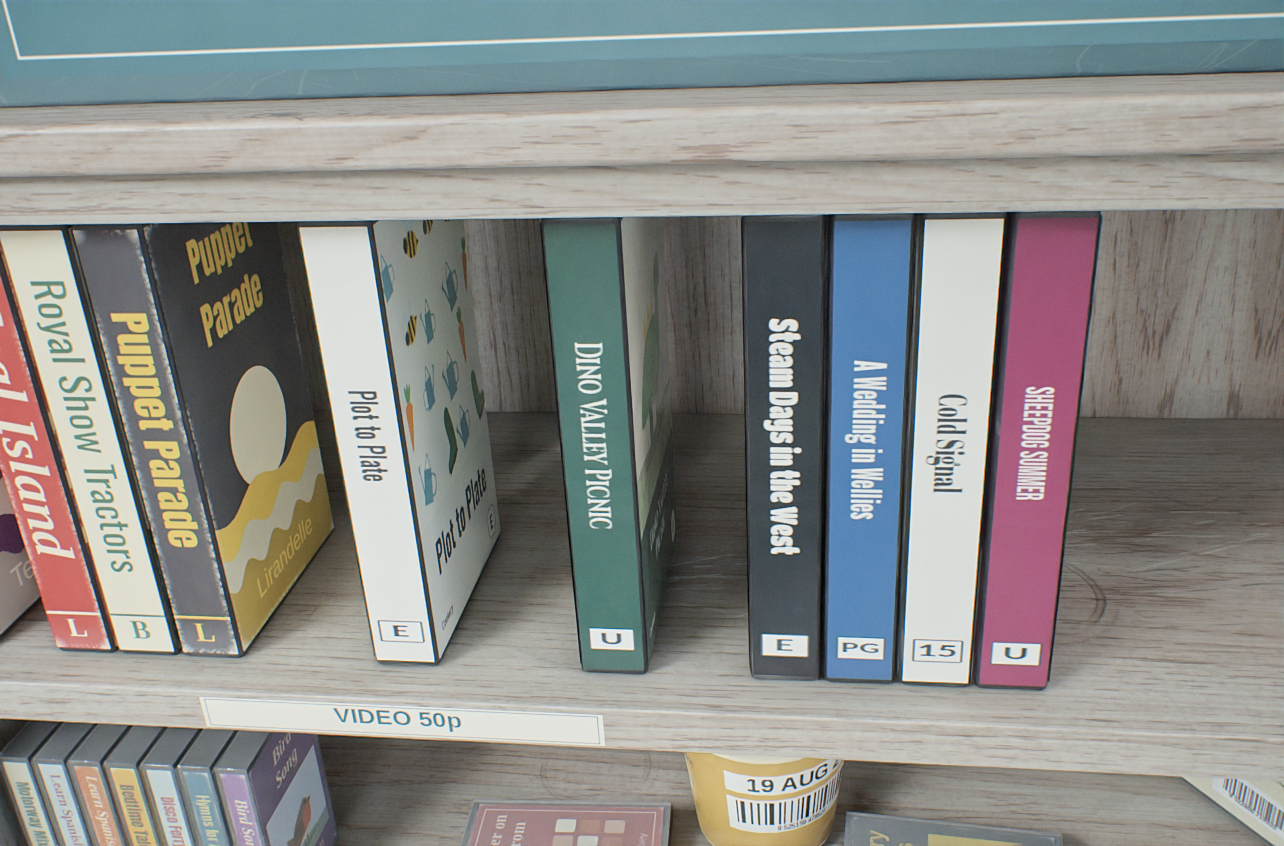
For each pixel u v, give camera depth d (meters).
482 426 0.558
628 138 0.355
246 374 0.510
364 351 0.439
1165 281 0.647
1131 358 0.668
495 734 0.481
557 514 0.613
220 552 0.489
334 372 0.444
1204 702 0.456
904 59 0.366
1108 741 0.445
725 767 0.593
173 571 0.494
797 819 0.608
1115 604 0.517
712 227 0.667
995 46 0.360
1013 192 0.359
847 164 0.362
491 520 0.576
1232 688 0.462
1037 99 0.338
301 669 0.503
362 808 0.680
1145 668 0.476
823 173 0.364
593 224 0.407
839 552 0.449
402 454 0.457
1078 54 0.359
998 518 0.435
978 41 0.360
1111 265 0.647
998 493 0.430
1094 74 0.361
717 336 0.695
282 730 0.497
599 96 0.375
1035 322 0.401
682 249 0.675
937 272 0.398
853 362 0.416
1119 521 0.579
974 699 0.464
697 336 0.696
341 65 0.389
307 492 0.572
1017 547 0.439
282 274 0.543
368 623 0.532
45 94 0.407
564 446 0.445
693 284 0.683
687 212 0.375
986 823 0.646
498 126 0.359
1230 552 0.549
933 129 0.343
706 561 0.565
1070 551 0.557
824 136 0.348
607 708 0.470
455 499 0.518
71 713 0.508
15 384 0.465
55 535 0.494
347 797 0.689
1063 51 0.359
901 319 0.407
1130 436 0.660
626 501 0.452
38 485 0.485
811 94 0.360
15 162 0.385
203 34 0.390
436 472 0.492
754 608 0.465
